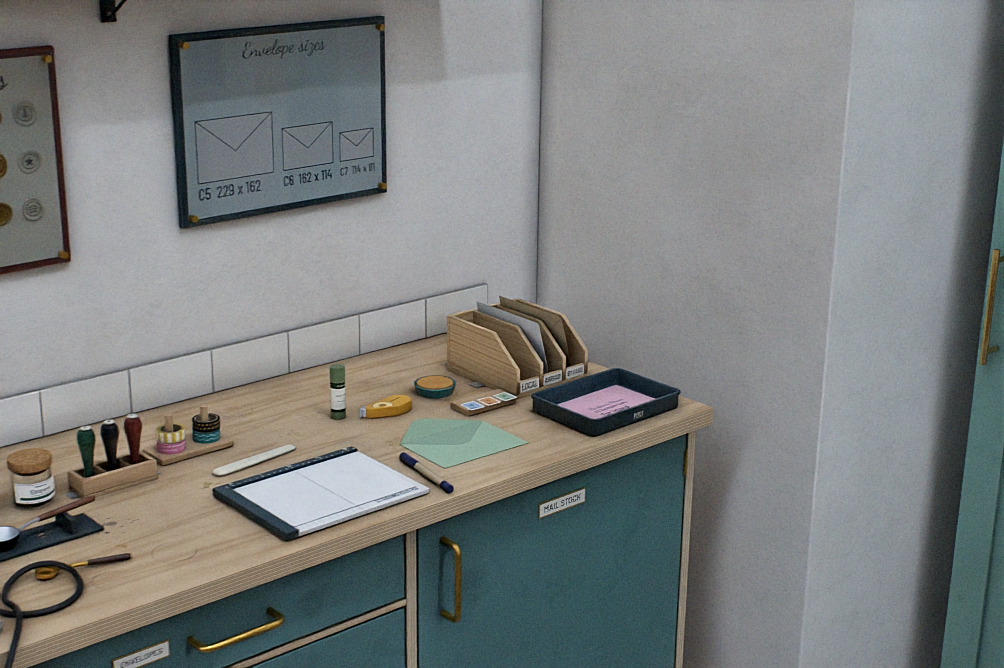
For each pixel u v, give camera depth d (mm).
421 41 2657
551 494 2359
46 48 2201
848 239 2438
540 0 2814
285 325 2620
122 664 1910
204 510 2120
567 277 2919
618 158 2749
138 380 2446
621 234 2783
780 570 2654
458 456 2307
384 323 2753
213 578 1932
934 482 2810
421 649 2257
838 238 2420
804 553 2603
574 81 2794
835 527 2628
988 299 2545
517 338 2586
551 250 2938
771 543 2657
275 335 2602
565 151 2851
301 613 2085
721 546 2751
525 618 2392
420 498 2166
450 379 2572
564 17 2780
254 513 2083
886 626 2828
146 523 2079
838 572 2671
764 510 2653
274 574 1991
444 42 2691
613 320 2846
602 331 2875
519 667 2413
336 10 2526
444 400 2530
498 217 2882
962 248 2670
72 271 2331
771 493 2633
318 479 2199
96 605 1863
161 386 2478
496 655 2370
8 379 2306
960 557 2748
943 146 2550
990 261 2578
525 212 2925
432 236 2786
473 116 2778
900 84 2425
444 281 2833
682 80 2594
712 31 2522
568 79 2805
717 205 2592
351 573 2127
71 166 2286
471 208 2831
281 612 2061
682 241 2671
